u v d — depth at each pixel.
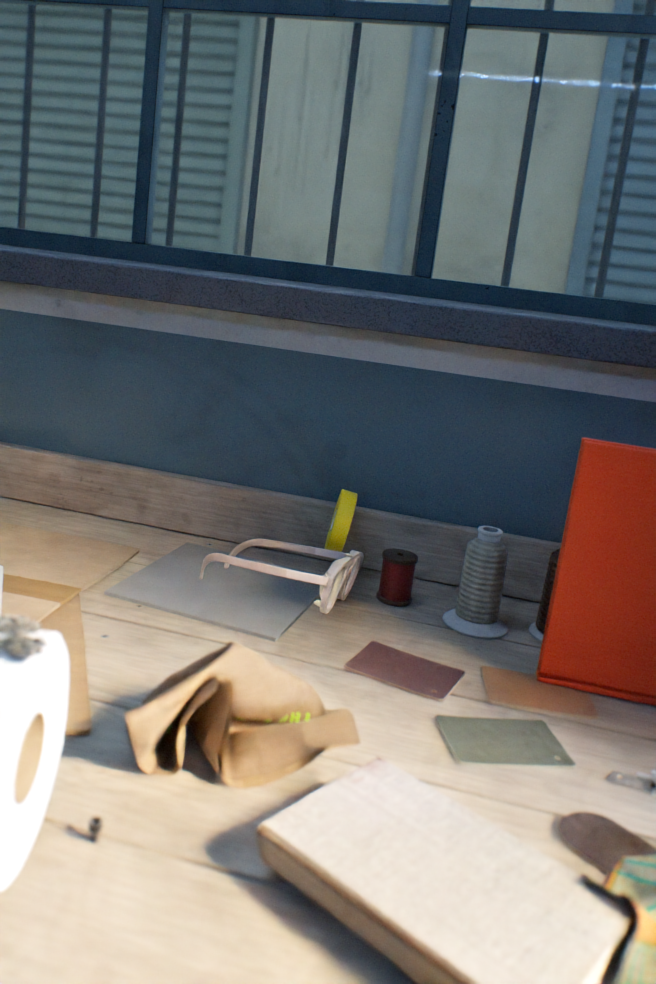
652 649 0.814
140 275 1.105
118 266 1.111
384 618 0.959
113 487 1.171
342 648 0.874
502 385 1.045
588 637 0.824
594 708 0.803
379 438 1.093
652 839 0.630
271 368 1.114
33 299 1.182
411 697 0.792
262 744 0.655
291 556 1.118
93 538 1.102
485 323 1.009
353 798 0.571
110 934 0.489
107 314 1.158
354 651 0.871
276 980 0.471
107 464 1.170
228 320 1.117
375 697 0.785
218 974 0.471
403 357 1.069
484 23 1.098
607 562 0.809
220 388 1.135
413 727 0.742
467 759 0.696
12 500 1.213
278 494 1.120
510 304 1.144
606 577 0.811
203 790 0.625
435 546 1.074
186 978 0.466
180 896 0.523
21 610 0.846
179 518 1.154
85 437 1.196
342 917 0.495
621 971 0.479
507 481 1.062
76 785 0.615
